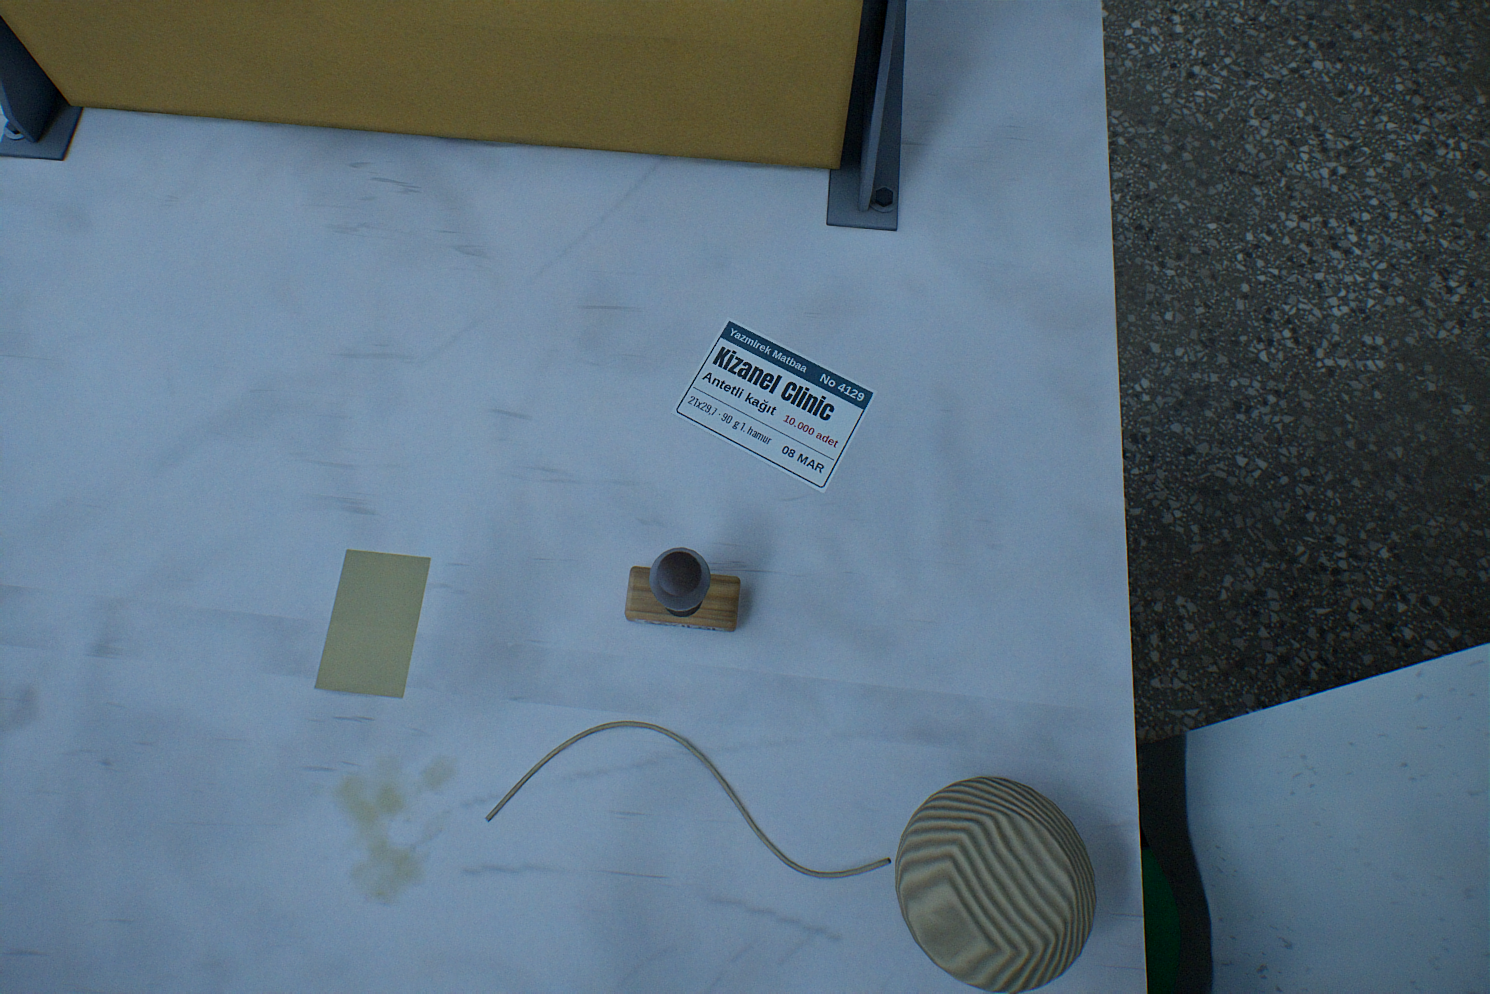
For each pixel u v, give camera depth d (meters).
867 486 0.696
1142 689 1.500
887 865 0.611
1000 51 0.826
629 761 0.634
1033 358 0.729
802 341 0.736
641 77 0.702
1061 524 0.685
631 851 0.616
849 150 0.789
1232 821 0.640
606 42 0.679
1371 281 1.736
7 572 0.683
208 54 0.729
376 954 0.598
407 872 0.613
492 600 0.672
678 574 0.602
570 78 0.711
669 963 0.594
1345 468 1.617
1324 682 1.500
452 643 0.662
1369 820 0.509
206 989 0.592
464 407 0.721
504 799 0.625
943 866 0.544
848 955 0.594
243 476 0.705
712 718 0.643
